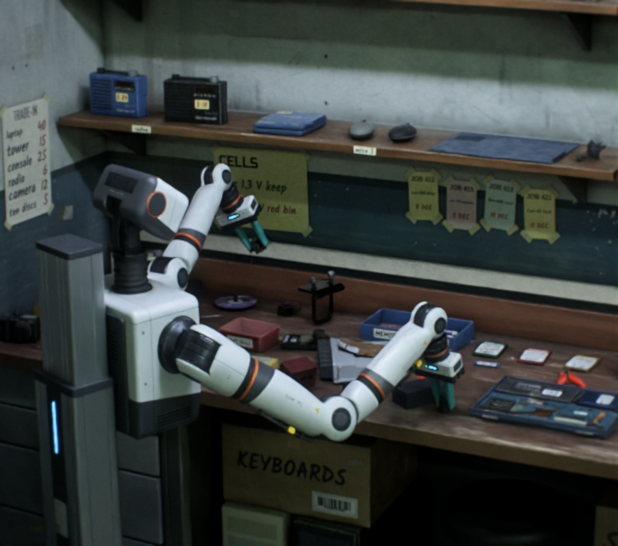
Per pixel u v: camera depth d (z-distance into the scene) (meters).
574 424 3.470
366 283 4.254
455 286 4.159
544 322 4.036
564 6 3.564
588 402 3.576
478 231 4.092
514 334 4.084
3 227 4.160
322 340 3.950
